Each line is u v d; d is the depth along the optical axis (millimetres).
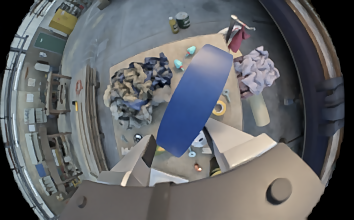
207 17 1030
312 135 201
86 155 1293
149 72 349
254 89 393
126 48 1377
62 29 2133
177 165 396
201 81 52
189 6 1090
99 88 1546
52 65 2101
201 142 323
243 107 958
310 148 200
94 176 1212
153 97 333
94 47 1680
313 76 159
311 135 213
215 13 992
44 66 1671
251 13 818
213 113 358
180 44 389
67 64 2296
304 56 193
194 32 1090
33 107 1404
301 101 415
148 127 430
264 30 793
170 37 1177
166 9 1193
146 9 1299
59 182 1092
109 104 399
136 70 354
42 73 1782
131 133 456
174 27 1032
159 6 1228
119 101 379
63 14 1580
